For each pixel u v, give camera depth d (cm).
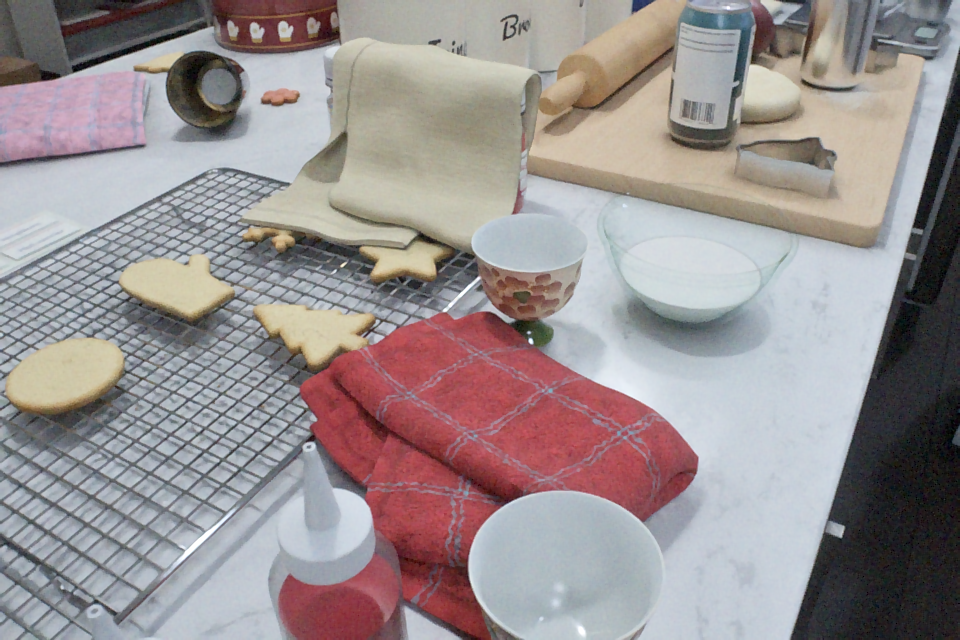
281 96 87.5
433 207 58.8
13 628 33.8
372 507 36.8
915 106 85.4
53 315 53.9
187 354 50.1
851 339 50.5
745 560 36.6
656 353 49.6
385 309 54.0
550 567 32.3
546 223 50.2
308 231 57.7
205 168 73.6
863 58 81.5
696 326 51.9
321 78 94.6
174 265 54.5
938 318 210.8
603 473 35.7
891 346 200.8
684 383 47.2
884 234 61.8
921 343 201.7
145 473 41.6
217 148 77.5
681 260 53.0
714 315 49.5
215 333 51.9
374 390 41.8
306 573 25.0
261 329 52.3
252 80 94.6
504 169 59.0
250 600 35.1
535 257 51.2
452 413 40.2
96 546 37.6
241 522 38.8
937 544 149.0
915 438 173.1
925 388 187.0
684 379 47.5
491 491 36.8
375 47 62.5
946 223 185.1
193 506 39.7
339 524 25.4
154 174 72.8
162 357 49.9
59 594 35.3
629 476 35.9
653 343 50.5
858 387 46.6
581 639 31.0
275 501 39.9
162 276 53.2
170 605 34.9
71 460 42.4
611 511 30.6
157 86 93.7
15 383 44.1
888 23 105.7
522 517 31.0
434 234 55.7
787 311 53.2
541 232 50.5
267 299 55.2
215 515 39.2
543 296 46.1
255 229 58.6
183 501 40.0
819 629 134.8
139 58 103.5
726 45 65.2
